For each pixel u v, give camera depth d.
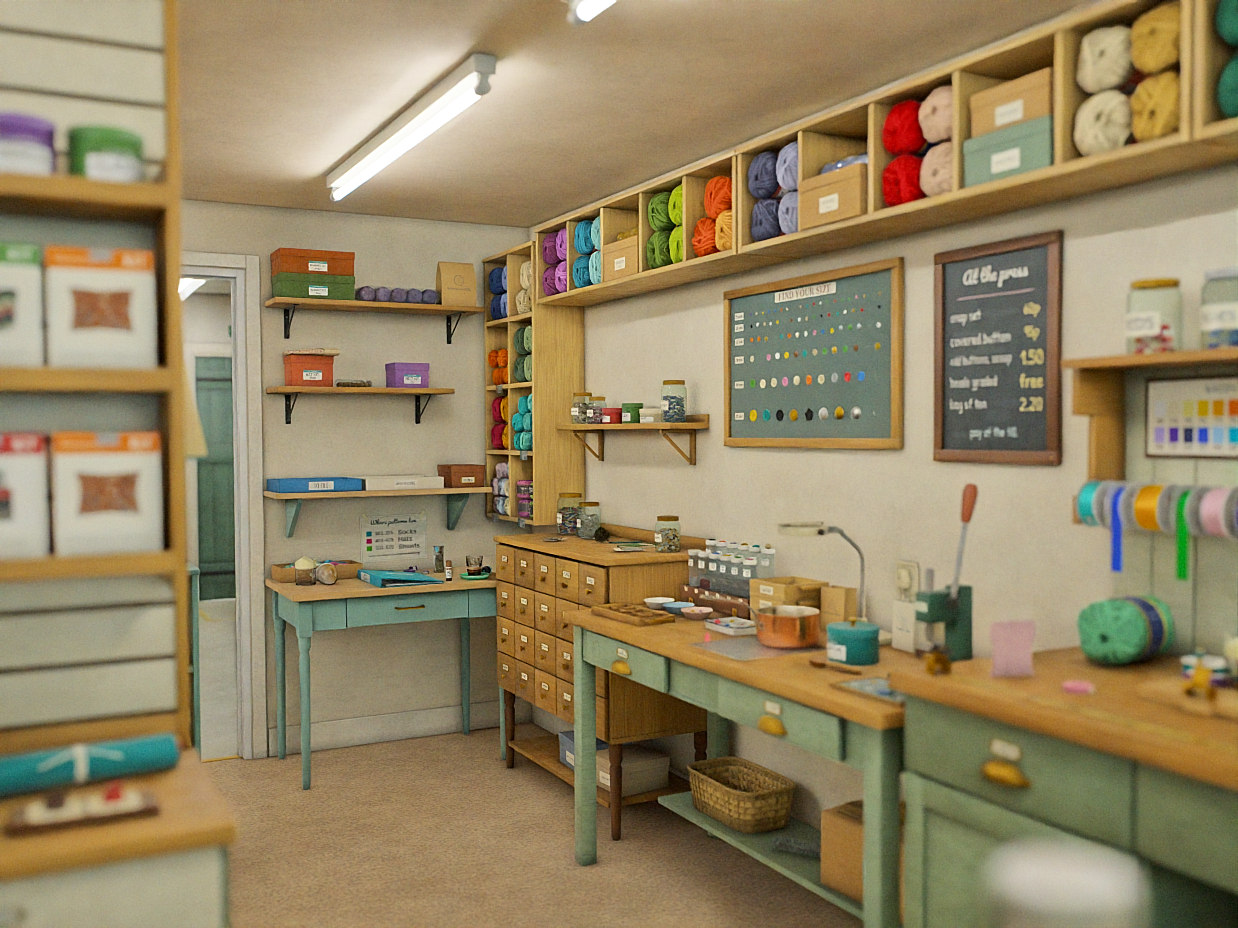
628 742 4.211
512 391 4.974
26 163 1.585
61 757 1.642
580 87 3.142
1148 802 1.753
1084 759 1.857
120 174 1.659
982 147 2.527
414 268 5.072
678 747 4.205
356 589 4.451
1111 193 2.502
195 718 3.399
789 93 3.209
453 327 5.164
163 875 1.479
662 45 2.803
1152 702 1.970
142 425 1.812
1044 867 0.568
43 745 1.757
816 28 2.690
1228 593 2.265
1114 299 2.500
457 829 3.939
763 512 3.695
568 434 4.806
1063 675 2.189
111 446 1.652
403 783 4.458
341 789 4.387
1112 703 1.964
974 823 2.073
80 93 1.759
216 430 9.267
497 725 5.306
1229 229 2.261
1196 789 1.681
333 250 4.904
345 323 4.937
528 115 3.418
